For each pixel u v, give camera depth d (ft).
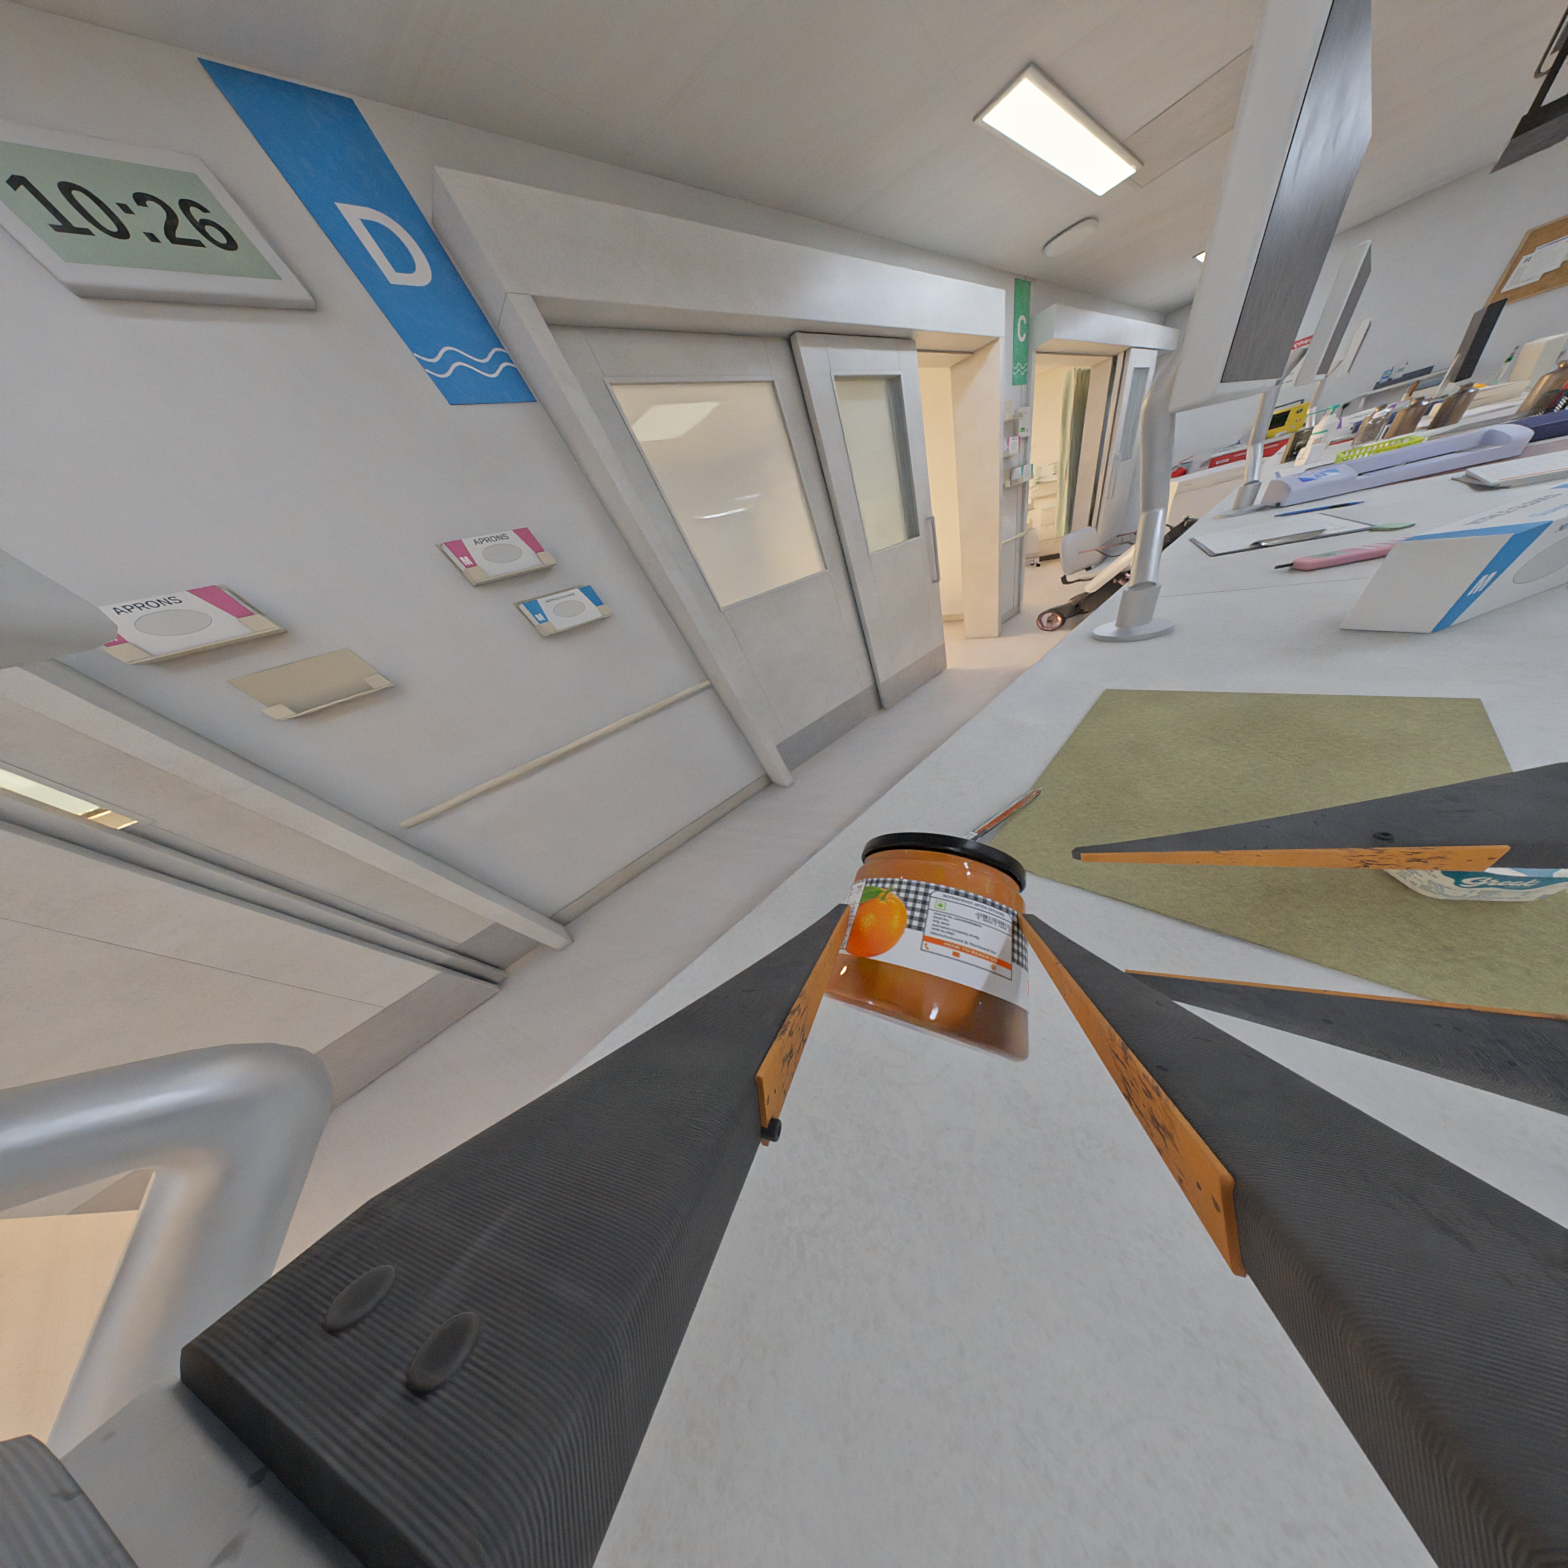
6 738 2.458
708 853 6.089
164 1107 0.322
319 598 3.177
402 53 2.489
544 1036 4.127
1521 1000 0.572
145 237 2.260
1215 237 0.854
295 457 2.894
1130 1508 0.367
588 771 5.081
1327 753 1.046
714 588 5.339
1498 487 2.496
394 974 4.000
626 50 2.789
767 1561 0.389
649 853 6.076
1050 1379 0.429
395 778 3.843
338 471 3.040
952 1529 0.379
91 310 2.286
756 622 5.920
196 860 3.058
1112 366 11.482
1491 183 9.163
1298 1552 0.337
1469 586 1.271
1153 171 5.750
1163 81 4.345
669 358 4.123
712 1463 0.439
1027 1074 0.654
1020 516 10.658
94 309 2.290
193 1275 0.335
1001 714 1.700
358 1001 3.873
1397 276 10.460
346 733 3.523
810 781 7.124
